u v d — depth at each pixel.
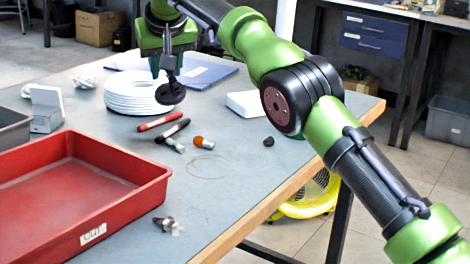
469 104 3.331
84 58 4.192
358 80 3.535
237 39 0.633
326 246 2.136
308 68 0.584
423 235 0.486
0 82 3.557
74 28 4.740
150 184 0.837
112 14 4.494
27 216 0.825
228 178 1.002
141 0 4.579
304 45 3.924
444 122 3.180
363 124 1.343
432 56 3.425
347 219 1.609
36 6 5.303
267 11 3.995
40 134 1.107
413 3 3.062
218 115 1.282
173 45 0.887
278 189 0.979
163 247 0.790
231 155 1.091
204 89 1.443
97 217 0.759
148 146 1.098
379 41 2.936
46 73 3.796
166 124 1.208
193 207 0.900
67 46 4.473
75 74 1.476
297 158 1.103
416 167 2.867
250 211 0.903
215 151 1.102
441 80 3.481
